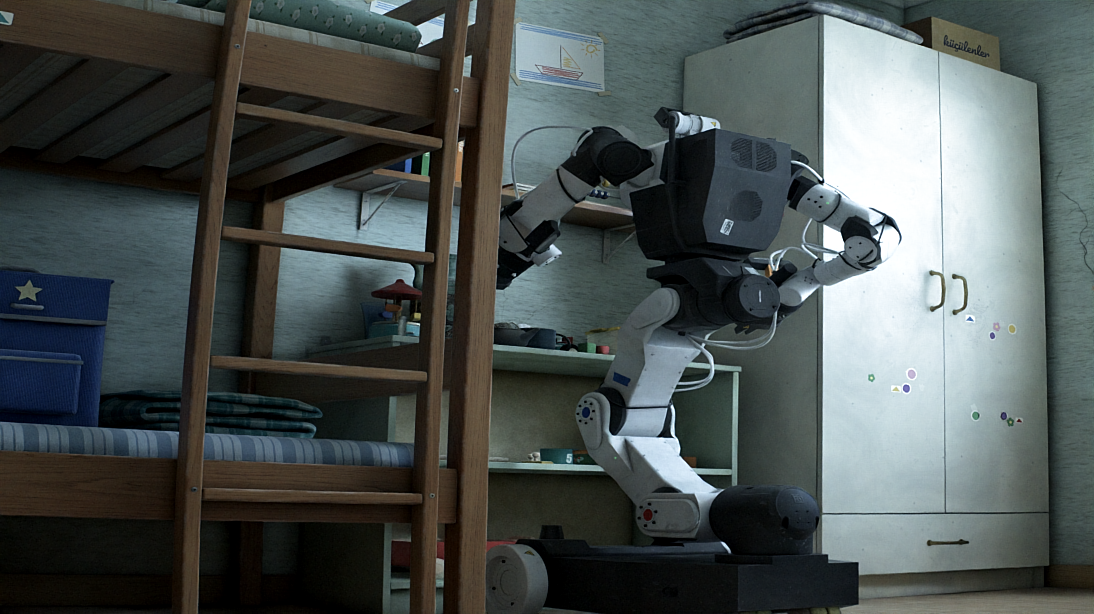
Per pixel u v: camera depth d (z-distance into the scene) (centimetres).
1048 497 425.7
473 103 260.9
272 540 320.4
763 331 385.8
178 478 213.0
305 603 318.5
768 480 376.6
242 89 244.7
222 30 228.1
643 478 299.9
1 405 210.8
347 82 243.5
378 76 247.9
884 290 388.5
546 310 381.8
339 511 232.4
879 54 400.5
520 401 370.7
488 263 257.6
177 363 310.8
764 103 398.6
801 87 389.0
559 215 295.2
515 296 375.7
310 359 298.6
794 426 372.7
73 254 297.1
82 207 299.6
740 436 386.3
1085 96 440.5
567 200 293.4
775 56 398.3
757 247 299.6
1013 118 439.2
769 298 290.4
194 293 217.6
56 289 219.4
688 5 430.8
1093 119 437.3
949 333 404.5
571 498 377.3
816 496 364.0
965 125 422.4
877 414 380.2
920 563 384.0
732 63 410.8
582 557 290.8
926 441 392.0
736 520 273.2
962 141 420.4
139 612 278.8
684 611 263.7
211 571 309.1
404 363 270.3
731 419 367.6
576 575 282.5
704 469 358.7
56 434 205.3
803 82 388.7
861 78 393.9
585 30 402.6
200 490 212.2
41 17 206.7
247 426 253.0
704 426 374.4
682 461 306.3
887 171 395.9
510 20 267.3
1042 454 426.4
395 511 239.5
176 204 315.1
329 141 281.3
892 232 319.5
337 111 257.3
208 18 229.8
